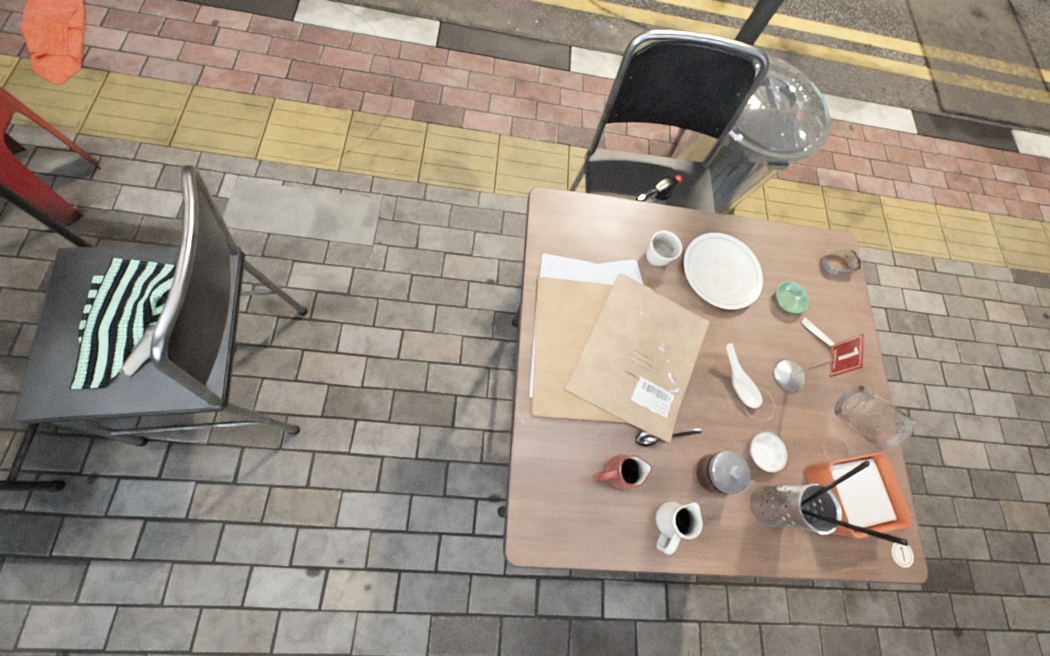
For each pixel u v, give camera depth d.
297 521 1.407
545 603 1.439
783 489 0.819
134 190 1.676
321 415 1.522
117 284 1.099
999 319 2.109
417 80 2.050
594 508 0.836
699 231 1.081
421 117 1.984
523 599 1.433
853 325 1.060
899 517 0.868
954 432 1.873
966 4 2.927
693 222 1.087
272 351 1.563
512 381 1.658
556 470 0.848
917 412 1.877
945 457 1.826
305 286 1.657
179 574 1.319
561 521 0.820
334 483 1.459
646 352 0.942
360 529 1.429
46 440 1.377
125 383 1.036
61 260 1.103
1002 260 2.233
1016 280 2.206
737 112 1.338
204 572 1.329
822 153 2.288
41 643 1.223
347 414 1.534
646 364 0.933
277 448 1.468
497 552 1.464
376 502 1.458
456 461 1.539
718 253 1.064
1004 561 1.723
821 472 0.877
